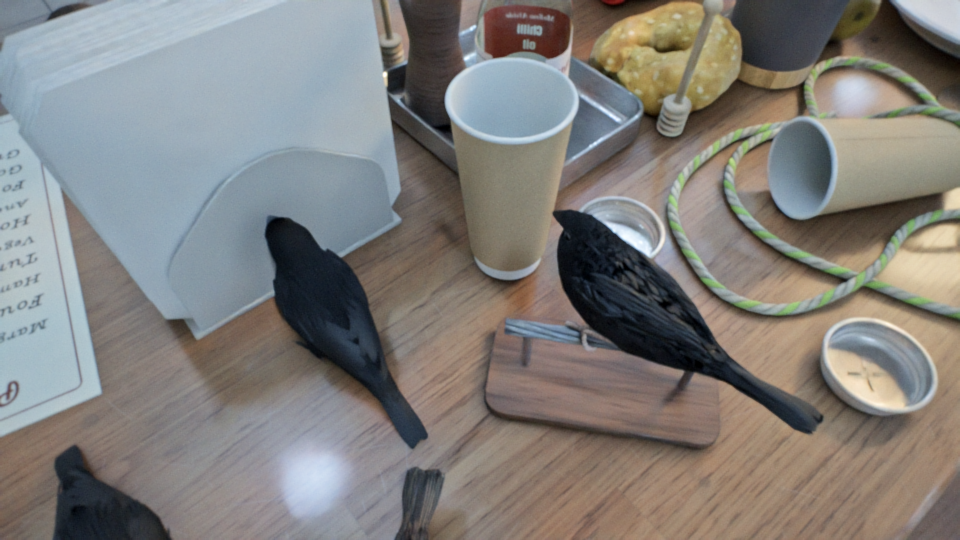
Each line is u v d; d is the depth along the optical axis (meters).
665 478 0.328
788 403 0.261
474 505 0.321
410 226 0.434
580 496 0.323
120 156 0.287
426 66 0.452
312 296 0.334
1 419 0.351
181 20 0.283
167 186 0.312
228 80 0.297
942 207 0.438
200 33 0.275
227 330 0.386
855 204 0.406
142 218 0.314
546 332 0.326
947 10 0.569
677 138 0.484
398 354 0.374
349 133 0.365
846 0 0.459
